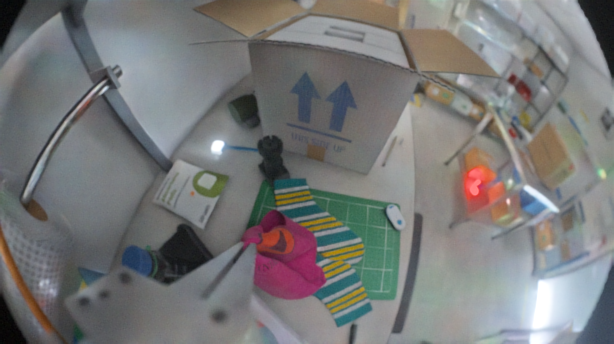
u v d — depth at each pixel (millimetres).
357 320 284
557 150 357
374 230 389
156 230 369
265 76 323
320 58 259
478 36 1203
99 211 269
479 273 974
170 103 436
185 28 356
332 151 443
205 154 501
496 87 1532
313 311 298
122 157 326
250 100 519
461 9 990
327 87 302
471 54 200
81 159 205
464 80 1557
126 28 196
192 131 554
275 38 296
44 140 99
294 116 389
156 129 417
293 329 276
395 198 437
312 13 444
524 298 632
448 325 782
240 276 104
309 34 314
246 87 691
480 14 878
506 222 900
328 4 437
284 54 272
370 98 288
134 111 325
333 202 427
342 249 364
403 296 976
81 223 211
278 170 434
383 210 416
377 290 315
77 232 196
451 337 711
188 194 395
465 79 1539
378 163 495
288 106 371
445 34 290
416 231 1240
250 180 458
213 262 117
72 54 102
